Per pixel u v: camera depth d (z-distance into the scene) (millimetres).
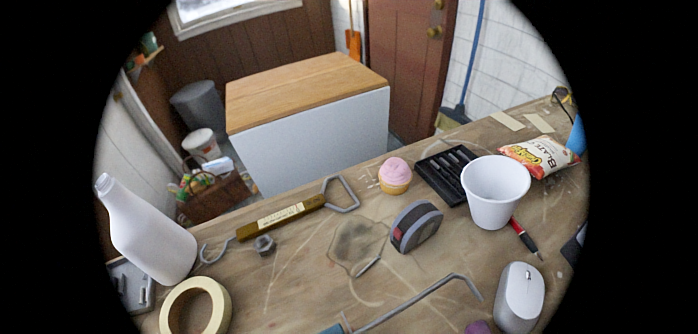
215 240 381
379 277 309
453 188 383
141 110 1398
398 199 397
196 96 1816
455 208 370
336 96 955
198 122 1984
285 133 957
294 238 367
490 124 517
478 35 808
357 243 348
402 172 373
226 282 326
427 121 1459
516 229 318
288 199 427
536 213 340
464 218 354
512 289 246
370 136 1165
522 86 776
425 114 1451
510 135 481
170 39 1745
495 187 335
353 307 285
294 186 1194
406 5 1184
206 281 305
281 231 380
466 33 913
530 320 217
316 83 1071
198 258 359
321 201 396
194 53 1927
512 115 535
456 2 864
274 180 1111
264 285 318
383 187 403
